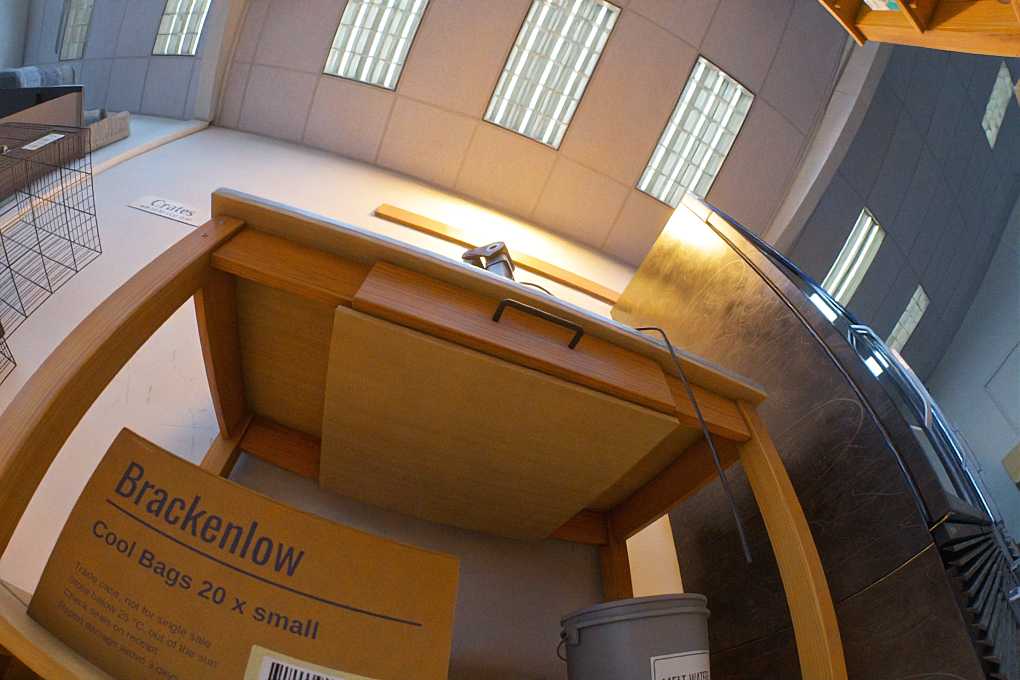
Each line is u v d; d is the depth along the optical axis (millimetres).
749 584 685
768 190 2474
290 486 805
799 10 1563
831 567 502
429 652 295
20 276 739
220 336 586
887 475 458
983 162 1601
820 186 2181
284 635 252
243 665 214
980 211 1953
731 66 1988
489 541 893
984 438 2129
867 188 2288
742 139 2285
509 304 511
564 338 566
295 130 2374
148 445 301
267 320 637
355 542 347
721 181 2485
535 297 579
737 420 629
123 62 1796
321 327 639
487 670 650
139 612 194
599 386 528
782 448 757
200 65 1993
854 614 393
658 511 801
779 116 2131
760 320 952
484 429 583
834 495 570
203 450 766
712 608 751
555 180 2584
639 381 558
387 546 359
